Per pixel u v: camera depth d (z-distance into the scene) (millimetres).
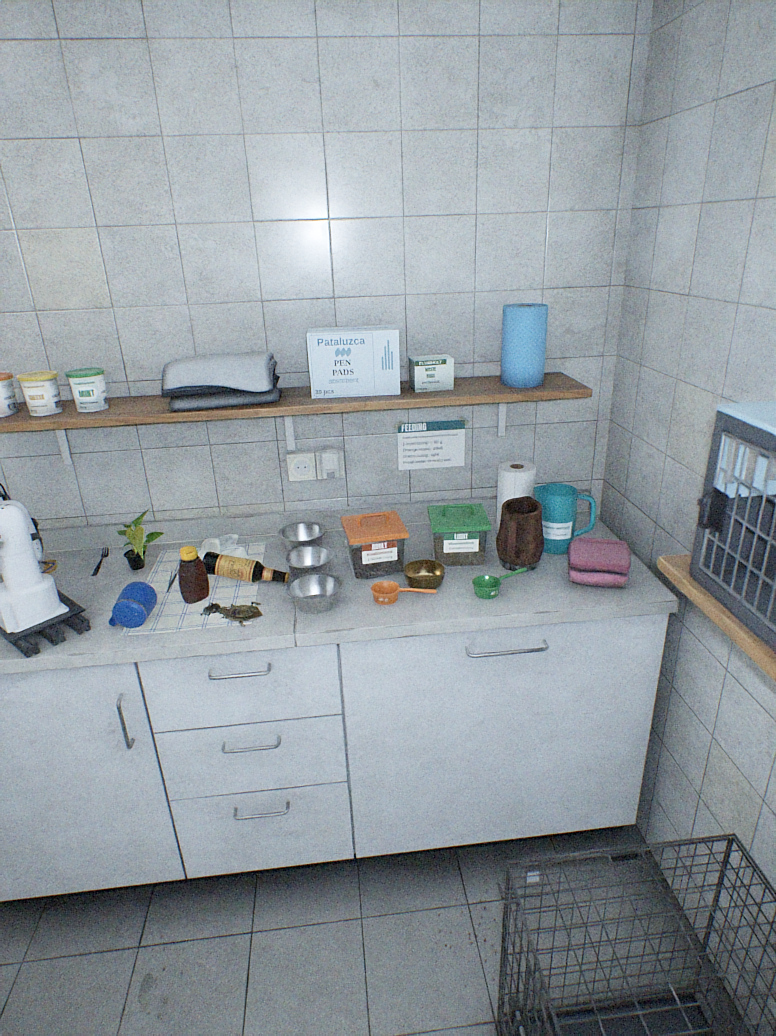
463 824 1883
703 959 1562
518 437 2043
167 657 1525
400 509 2074
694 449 1588
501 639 1637
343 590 1722
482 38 1612
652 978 1572
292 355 1865
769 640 862
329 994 1650
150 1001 1649
